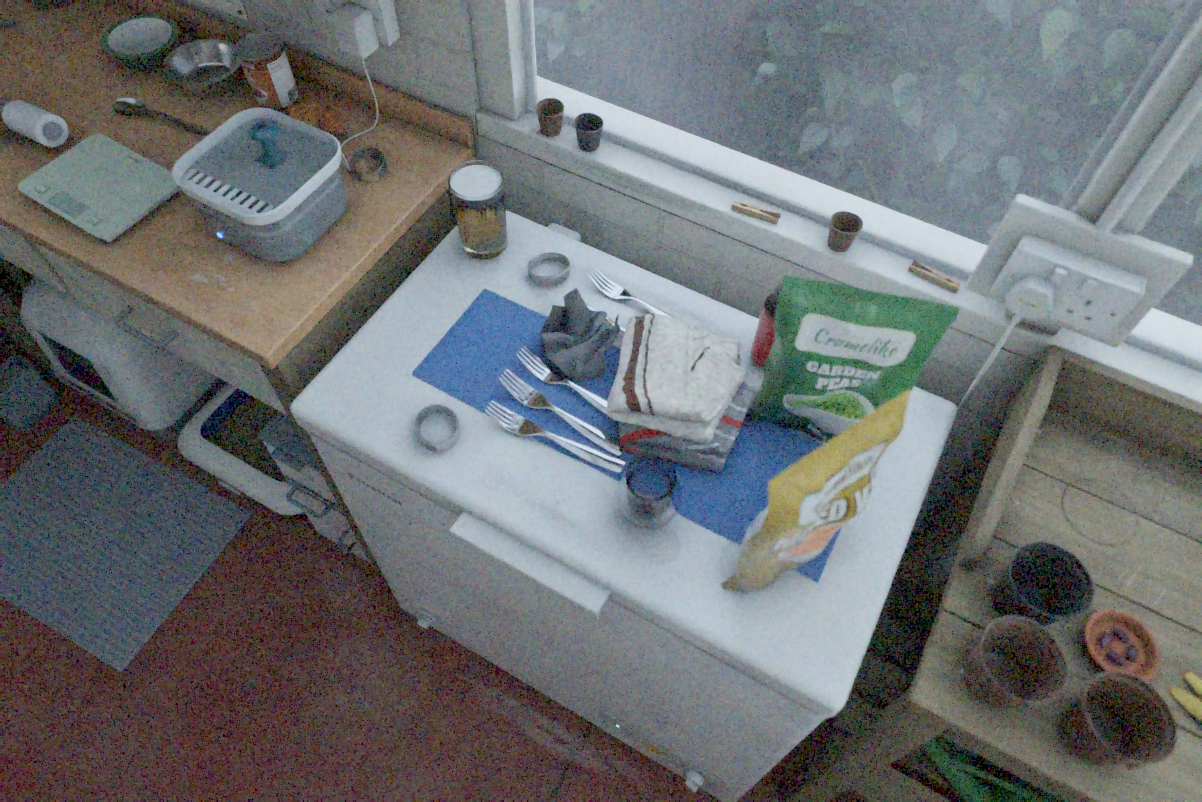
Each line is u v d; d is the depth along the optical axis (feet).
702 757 4.738
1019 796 4.314
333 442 3.816
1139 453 3.700
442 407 3.742
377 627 6.043
